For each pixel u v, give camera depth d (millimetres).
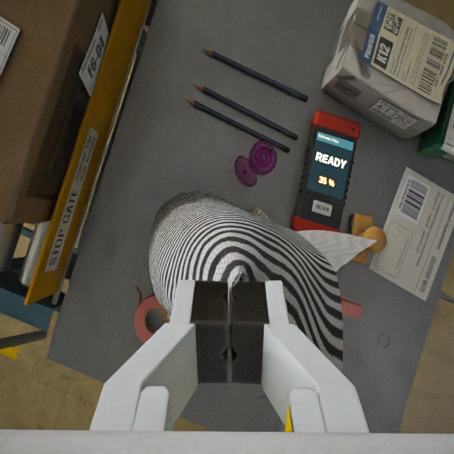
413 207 570
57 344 546
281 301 94
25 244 1322
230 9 556
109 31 462
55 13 367
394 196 570
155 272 332
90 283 547
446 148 514
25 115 367
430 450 55
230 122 549
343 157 542
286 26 560
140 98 550
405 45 482
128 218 550
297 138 555
